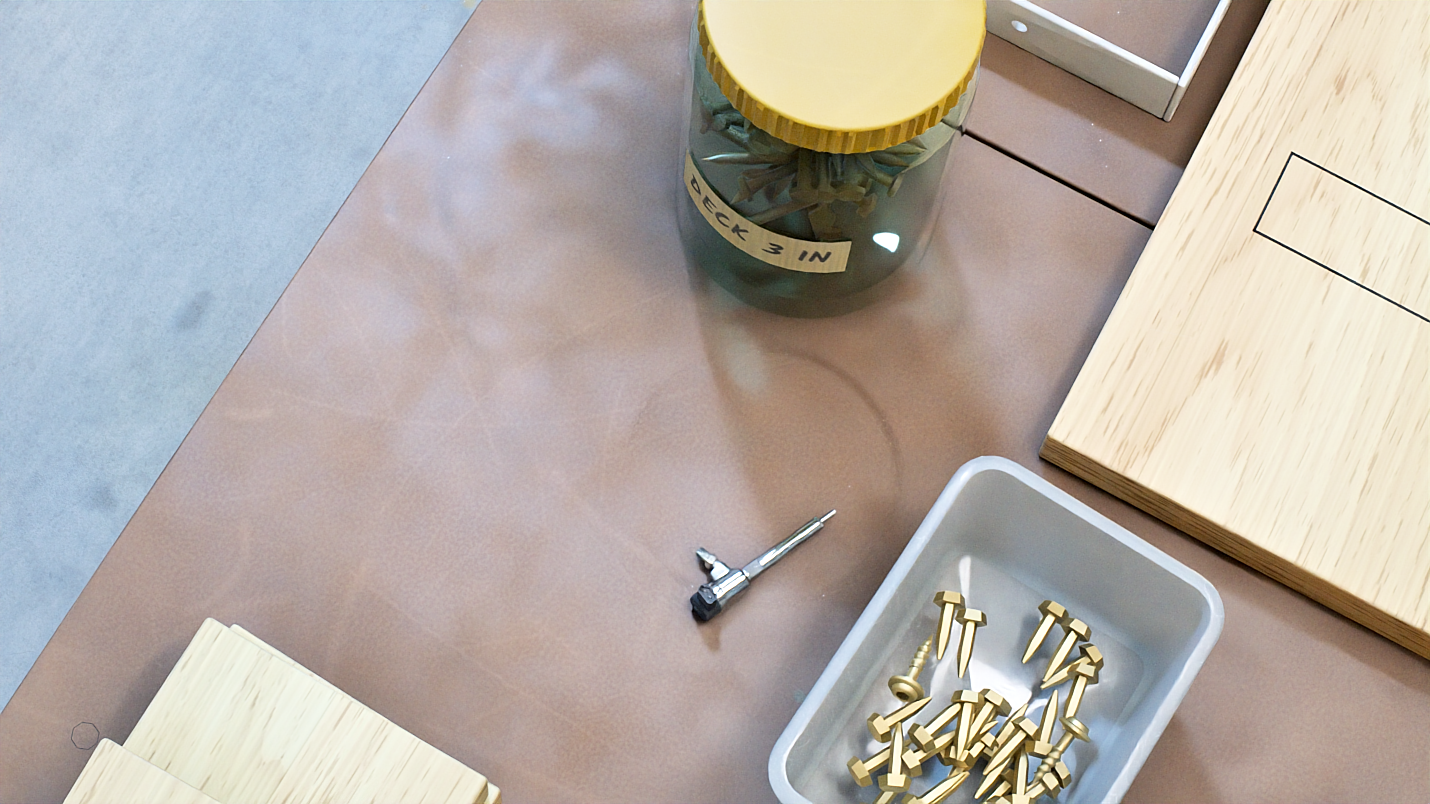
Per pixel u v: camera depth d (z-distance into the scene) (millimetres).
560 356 787
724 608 750
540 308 794
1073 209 809
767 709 741
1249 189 791
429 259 801
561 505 767
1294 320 772
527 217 807
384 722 701
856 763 715
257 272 1777
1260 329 771
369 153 1816
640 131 820
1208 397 762
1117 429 758
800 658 747
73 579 1683
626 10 838
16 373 1744
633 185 812
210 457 773
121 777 674
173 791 673
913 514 766
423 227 805
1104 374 765
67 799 672
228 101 1833
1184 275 779
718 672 746
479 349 788
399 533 763
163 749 697
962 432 777
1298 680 744
